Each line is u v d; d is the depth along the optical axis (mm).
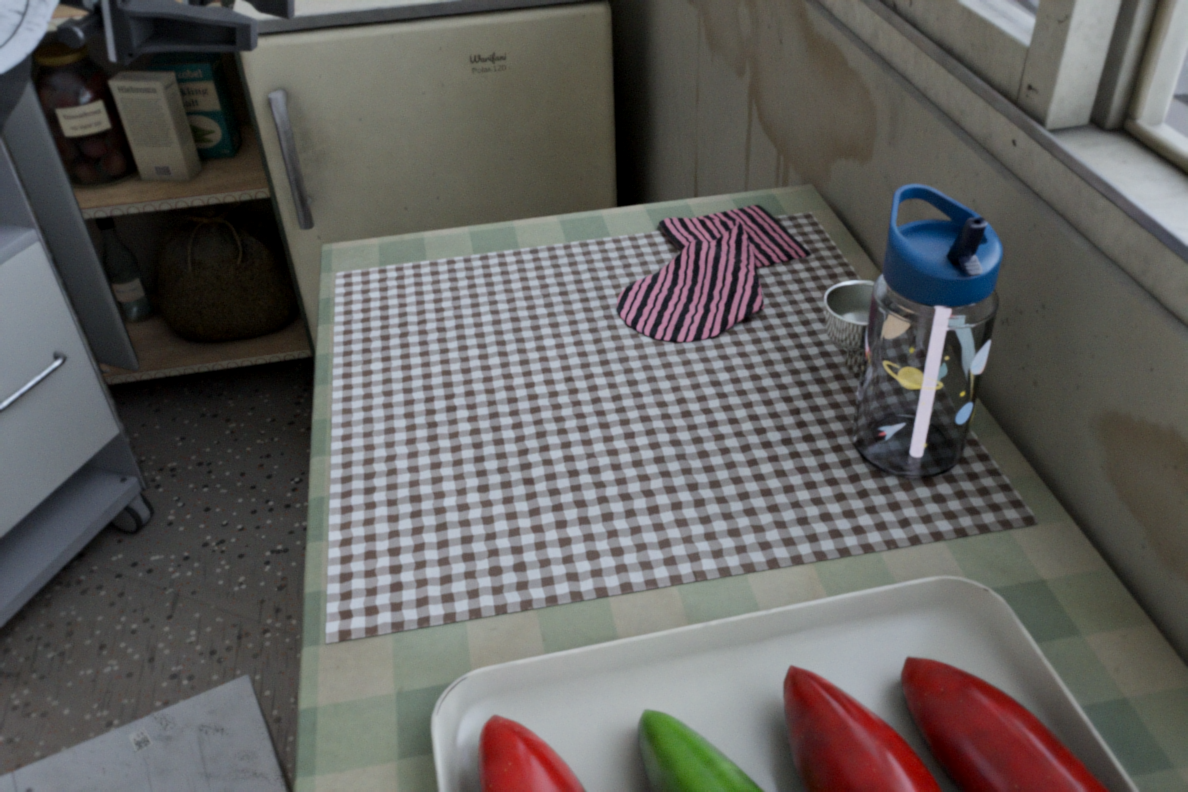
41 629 1702
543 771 462
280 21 1458
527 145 1633
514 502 647
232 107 1996
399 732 521
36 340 1552
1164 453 544
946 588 556
